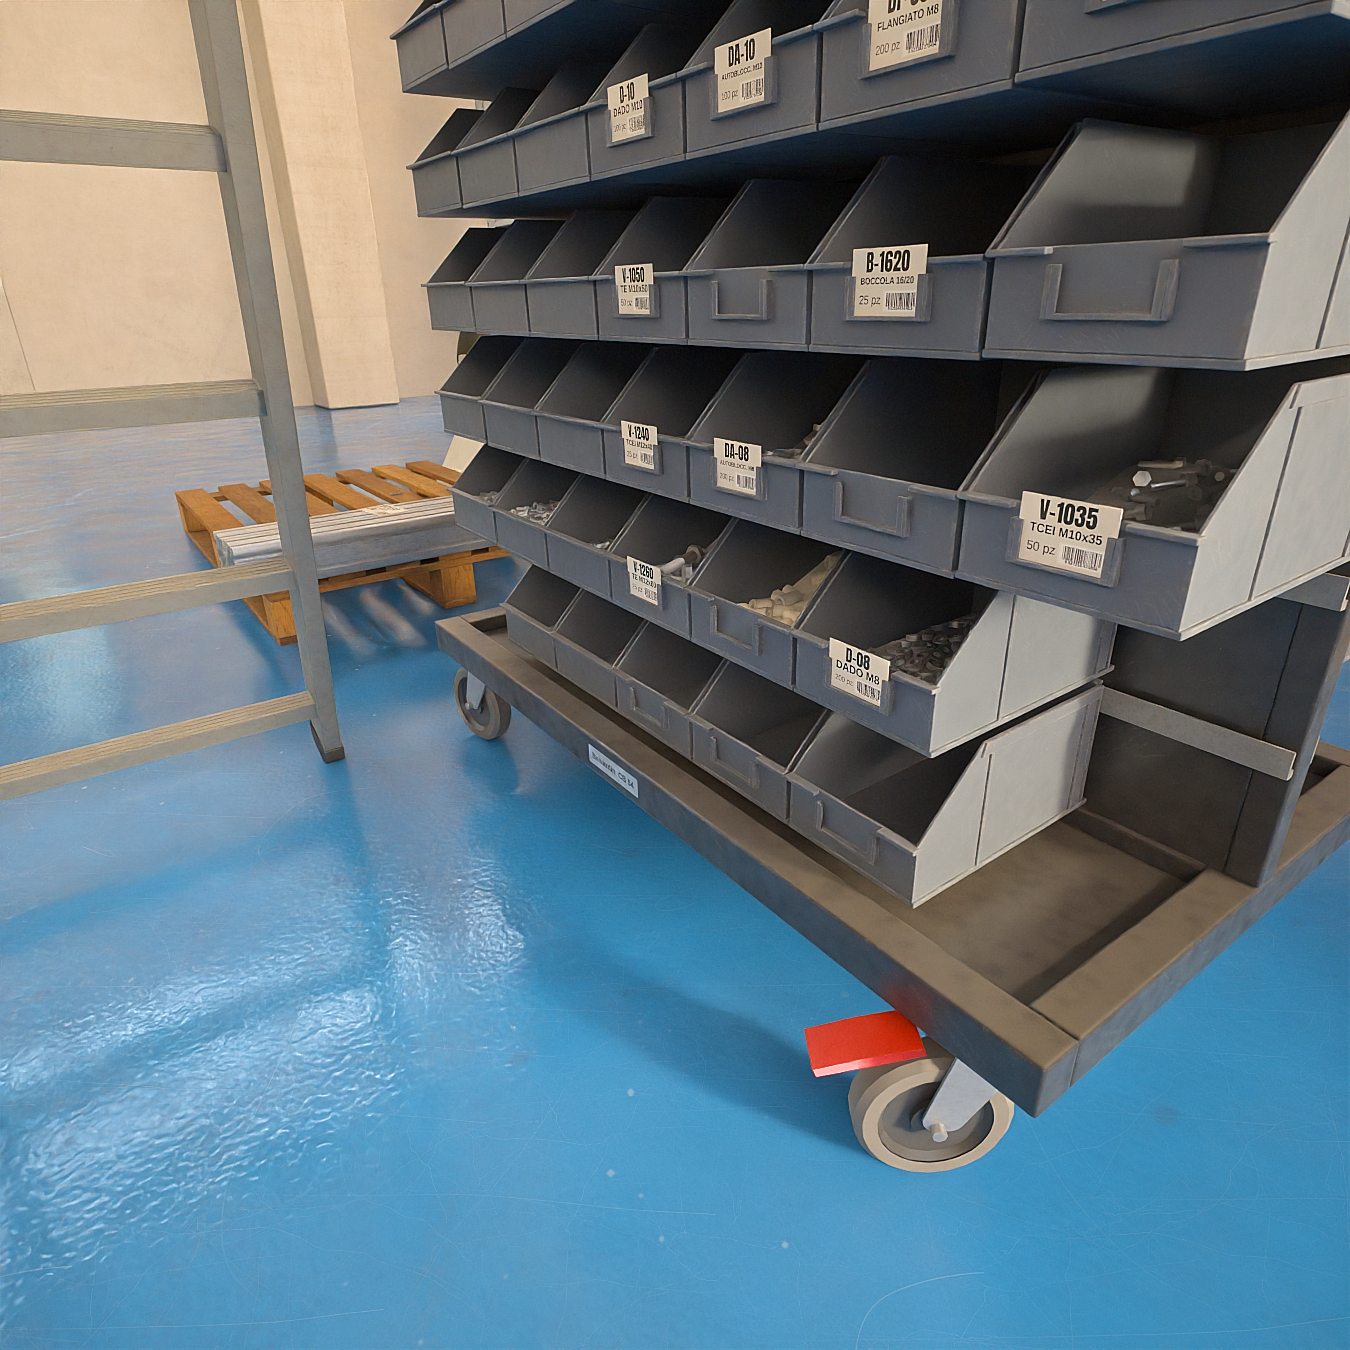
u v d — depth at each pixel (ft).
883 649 2.501
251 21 16.037
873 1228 2.118
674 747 2.995
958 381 2.346
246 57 16.623
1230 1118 2.378
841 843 2.347
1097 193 1.681
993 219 2.222
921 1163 2.214
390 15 17.780
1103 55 1.351
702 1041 2.658
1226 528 1.457
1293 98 1.671
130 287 16.717
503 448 3.520
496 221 12.306
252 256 2.685
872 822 2.246
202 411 2.956
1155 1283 1.989
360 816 3.855
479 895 3.328
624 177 2.498
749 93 1.951
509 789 4.042
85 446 14.236
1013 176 2.214
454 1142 2.355
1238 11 1.199
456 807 3.908
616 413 2.846
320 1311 1.967
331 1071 2.580
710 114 2.060
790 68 1.854
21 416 2.671
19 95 14.964
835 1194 2.199
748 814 2.761
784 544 2.826
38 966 3.016
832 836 2.373
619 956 3.006
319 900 3.319
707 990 2.852
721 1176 2.250
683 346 2.914
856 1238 2.096
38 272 15.857
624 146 2.386
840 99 1.772
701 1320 1.935
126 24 15.473
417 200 3.589
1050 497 1.597
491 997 2.841
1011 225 1.604
